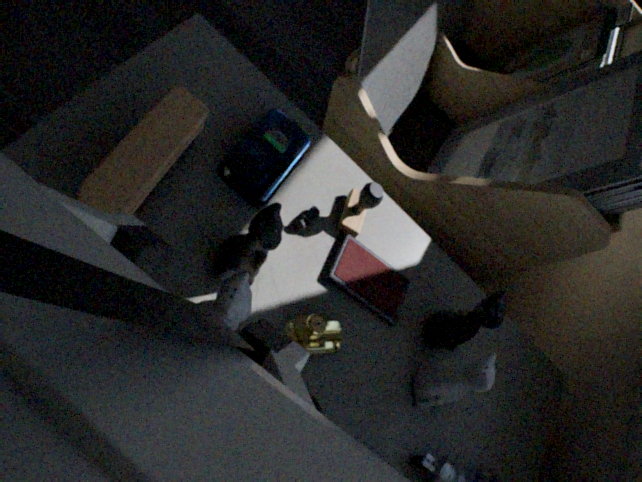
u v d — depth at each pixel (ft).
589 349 2.631
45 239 0.233
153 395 0.183
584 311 2.898
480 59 4.610
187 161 1.849
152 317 0.184
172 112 1.664
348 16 6.618
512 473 1.994
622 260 2.892
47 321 0.181
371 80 2.695
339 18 6.517
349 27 6.538
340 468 0.215
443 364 2.037
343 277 1.923
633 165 2.148
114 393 0.170
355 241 2.017
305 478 0.194
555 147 2.735
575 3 3.884
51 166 1.608
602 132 2.529
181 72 1.983
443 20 3.649
